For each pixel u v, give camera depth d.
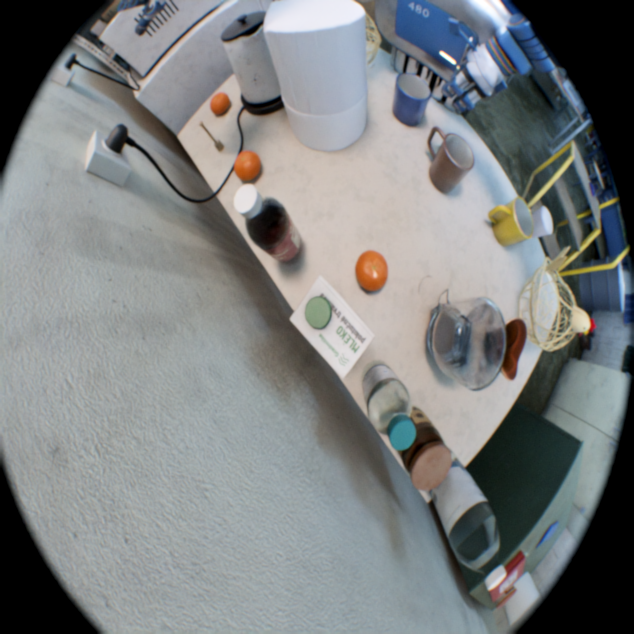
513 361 0.288
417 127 0.362
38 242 0.051
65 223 0.088
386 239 0.390
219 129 0.454
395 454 0.395
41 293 0.053
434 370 0.378
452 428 0.369
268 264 0.435
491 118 0.873
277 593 0.093
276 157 0.426
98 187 0.152
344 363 0.257
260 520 0.140
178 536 0.078
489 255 0.343
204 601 0.056
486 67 0.100
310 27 0.148
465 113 0.327
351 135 0.367
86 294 0.102
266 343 0.402
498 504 0.389
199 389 0.183
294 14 0.153
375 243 0.394
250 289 0.514
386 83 0.367
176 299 0.227
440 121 0.347
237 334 0.321
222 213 0.762
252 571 0.097
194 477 0.120
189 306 0.246
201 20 0.268
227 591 0.072
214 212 0.656
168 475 0.103
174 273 0.252
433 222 0.369
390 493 0.438
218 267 0.411
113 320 0.124
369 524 0.264
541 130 0.655
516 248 0.322
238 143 0.443
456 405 0.368
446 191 0.349
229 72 0.499
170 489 0.097
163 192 0.352
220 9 0.255
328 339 0.260
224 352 0.261
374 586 0.156
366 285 0.361
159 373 0.148
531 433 0.432
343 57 0.193
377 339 0.399
